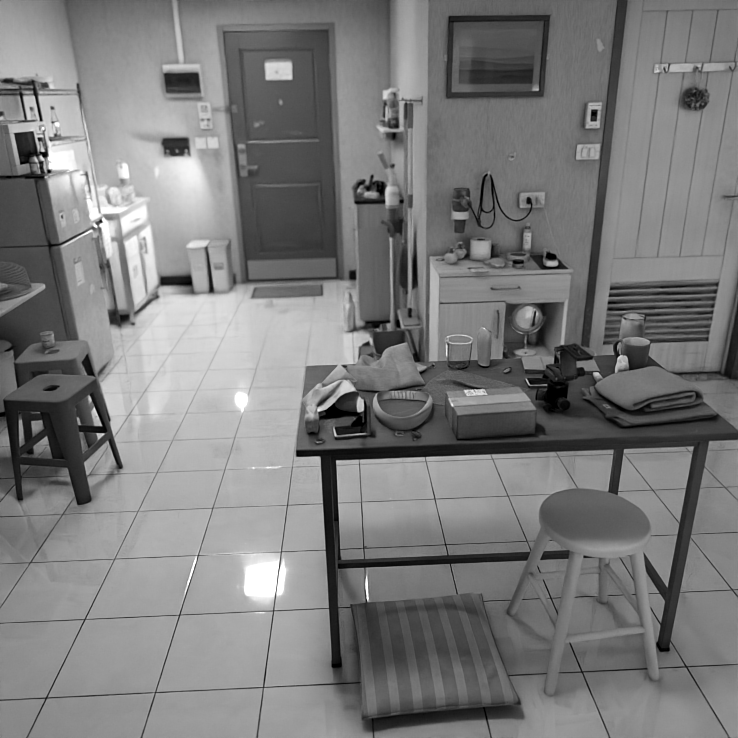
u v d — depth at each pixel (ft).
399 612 6.534
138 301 16.426
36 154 11.463
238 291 18.767
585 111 10.399
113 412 11.592
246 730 5.679
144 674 6.261
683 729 5.594
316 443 5.361
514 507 8.655
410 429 5.550
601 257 11.651
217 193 18.633
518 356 11.120
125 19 16.922
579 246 11.264
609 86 10.307
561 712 5.774
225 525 8.430
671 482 9.122
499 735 5.581
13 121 11.198
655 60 10.494
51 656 6.491
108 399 12.107
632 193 11.268
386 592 7.223
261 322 16.101
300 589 7.298
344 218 19.033
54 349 10.353
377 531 8.242
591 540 5.625
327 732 5.644
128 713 5.864
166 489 9.246
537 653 6.389
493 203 10.796
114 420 11.298
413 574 7.485
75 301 11.963
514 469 9.531
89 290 12.631
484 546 7.921
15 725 5.777
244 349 14.380
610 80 10.274
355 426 5.485
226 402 11.871
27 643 6.655
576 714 5.752
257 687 6.093
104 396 12.235
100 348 13.083
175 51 17.243
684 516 5.814
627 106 10.722
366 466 9.701
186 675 6.239
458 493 8.989
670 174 11.173
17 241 11.349
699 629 6.626
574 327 11.815
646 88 10.646
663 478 9.221
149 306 17.583
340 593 7.225
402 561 6.790
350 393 5.835
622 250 11.635
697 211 11.427
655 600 7.017
